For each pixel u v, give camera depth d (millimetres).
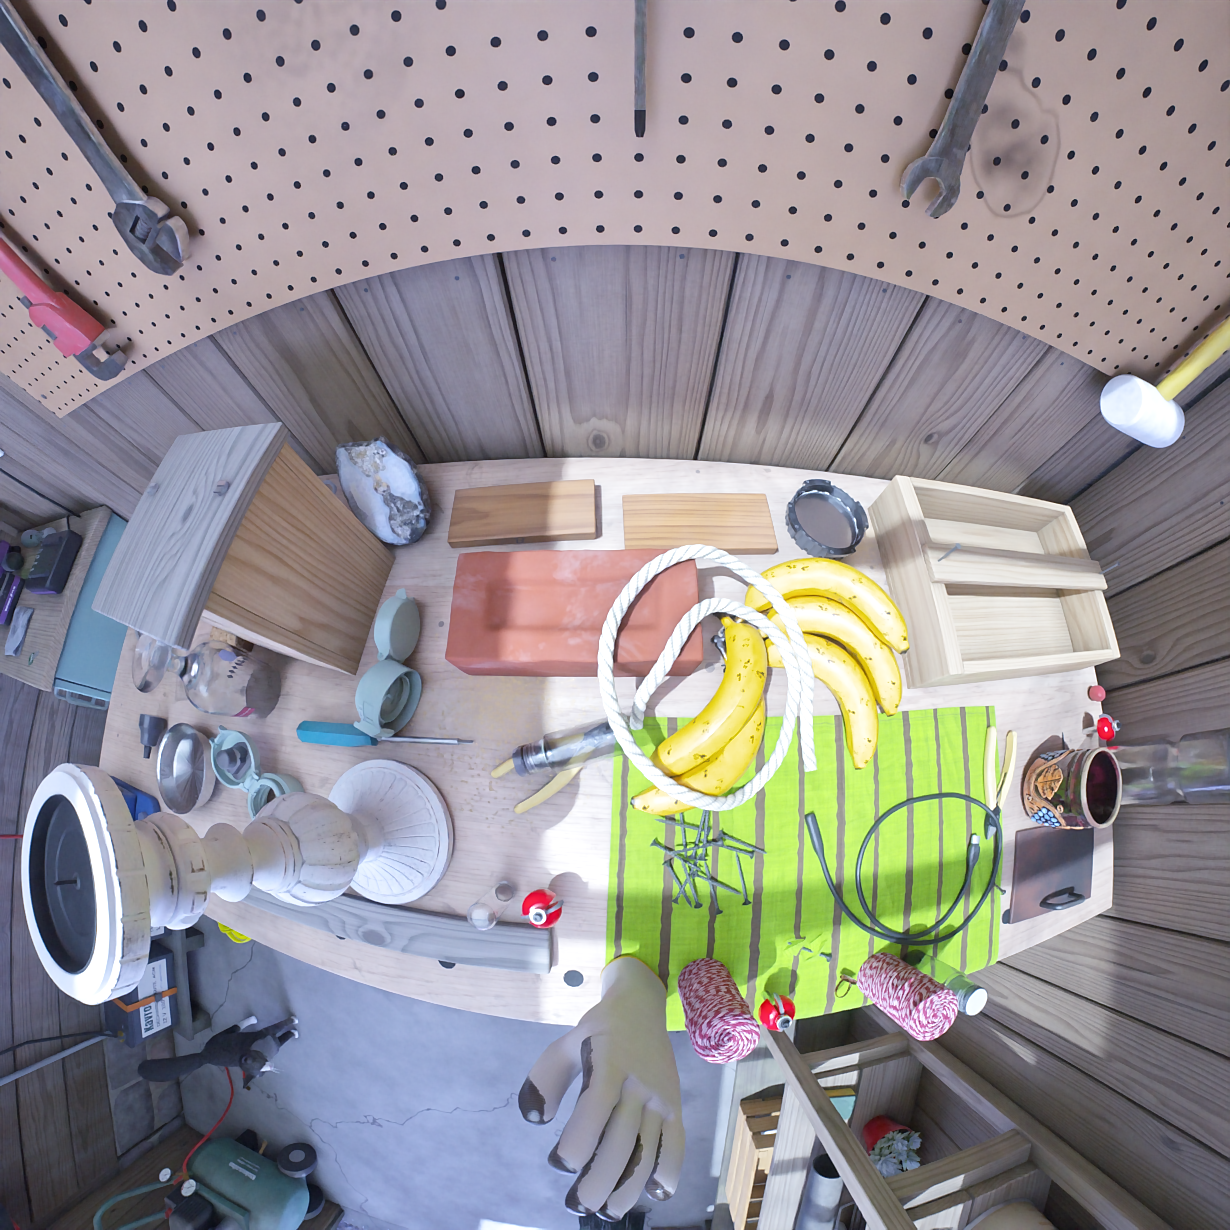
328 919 297
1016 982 367
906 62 80
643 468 470
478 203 191
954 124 92
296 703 386
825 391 358
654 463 472
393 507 398
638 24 82
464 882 328
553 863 335
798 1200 360
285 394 355
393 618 353
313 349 308
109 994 55
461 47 95
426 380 366
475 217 200
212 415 359
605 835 343
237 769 320
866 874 316
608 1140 105
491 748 370
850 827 332
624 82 120
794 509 420
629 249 245
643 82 109
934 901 298
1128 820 279
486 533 428
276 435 227
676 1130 125
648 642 335
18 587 417
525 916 279
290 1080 742
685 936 307
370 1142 676
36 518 472
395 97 115
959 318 242
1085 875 273
